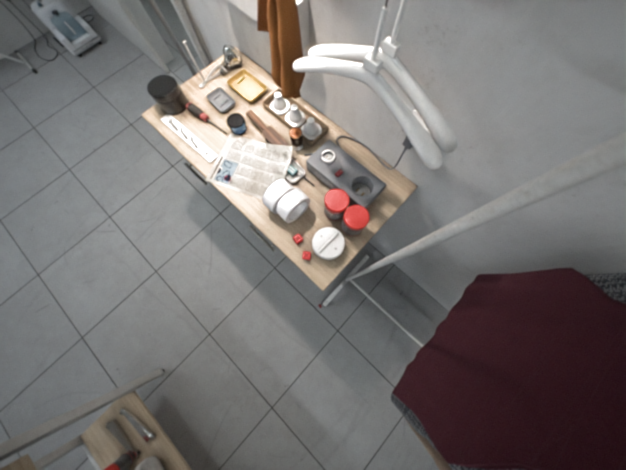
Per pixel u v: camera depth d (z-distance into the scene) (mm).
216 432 1313
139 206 1702
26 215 1696
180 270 1569
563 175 160
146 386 1382
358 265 1465
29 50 2151
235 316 1482
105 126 1903
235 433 1311
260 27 596
